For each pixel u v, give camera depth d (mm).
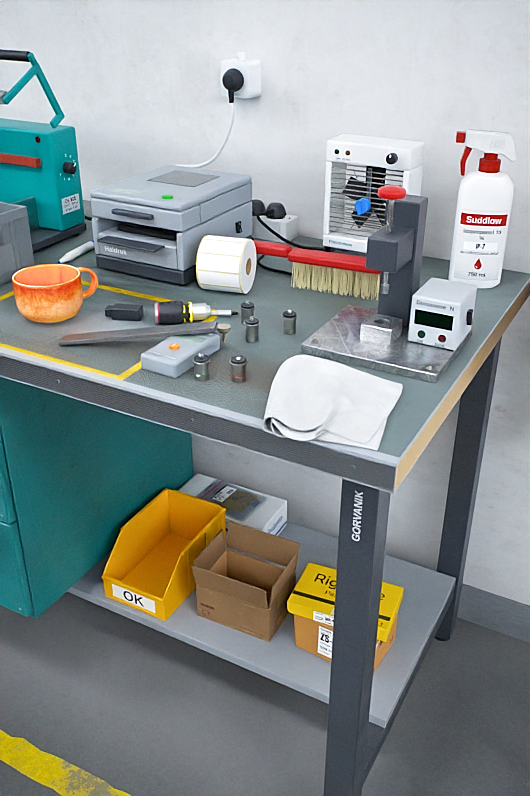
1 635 1813
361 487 977
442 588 1666
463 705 1649
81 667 1733
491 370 1460
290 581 1569
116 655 1763
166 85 1643
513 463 1632
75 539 1551
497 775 1508
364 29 1406
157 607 1572
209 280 1310
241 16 1503
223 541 1628
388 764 1527
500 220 1300
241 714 1627
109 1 1623
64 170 1517
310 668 1477
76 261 1474
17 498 1373
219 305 1290
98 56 1691
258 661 1491
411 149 1283
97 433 1534
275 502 1810
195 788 1481
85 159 1825
